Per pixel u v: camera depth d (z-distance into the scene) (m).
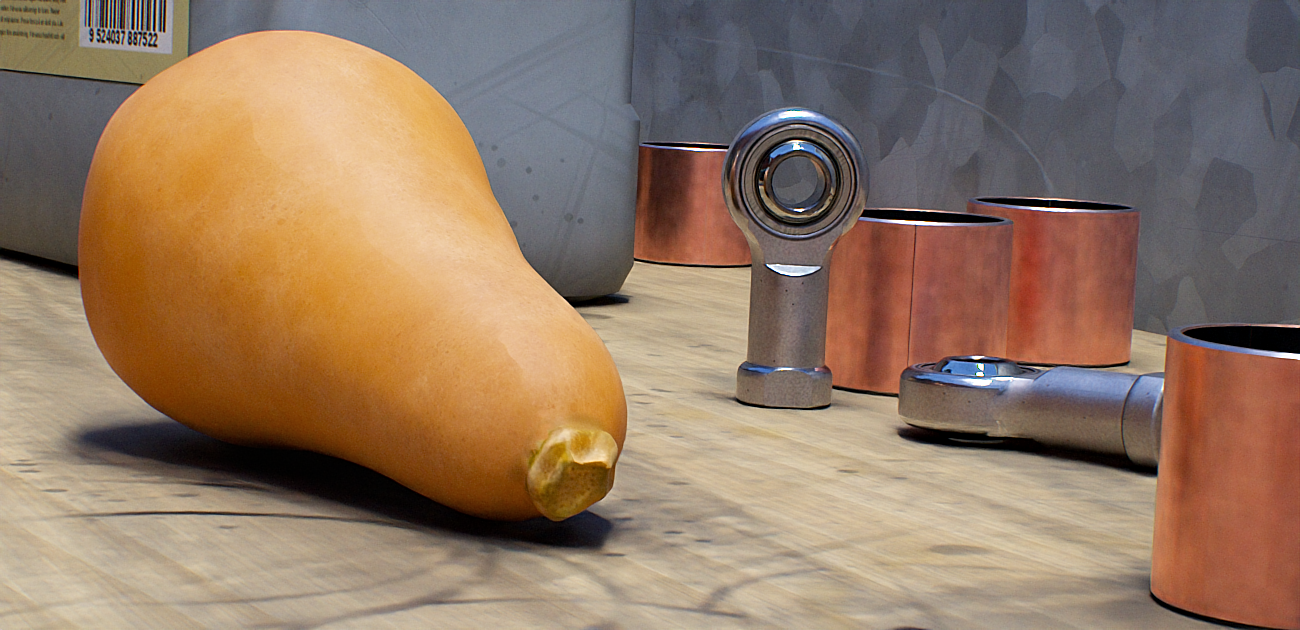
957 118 0.773
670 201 0.811
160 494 0.401
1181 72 0.679
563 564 0.364
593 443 0.372
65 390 0.501
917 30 0.793
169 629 0.316
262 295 0.402
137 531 0.373
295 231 0.402
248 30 0.631
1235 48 0.660
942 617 0.342
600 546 0.377
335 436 0.398
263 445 0.430
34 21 0.717
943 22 0.780
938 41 0.782
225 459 0.434
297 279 0.399
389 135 0.417
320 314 0.394
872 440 0.486
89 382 0.513
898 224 0.541
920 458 0.468
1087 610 0.350
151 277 0.415
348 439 0.395
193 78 0.424
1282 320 0.645
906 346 0.543
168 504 0.394
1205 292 0.671
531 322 0.381
